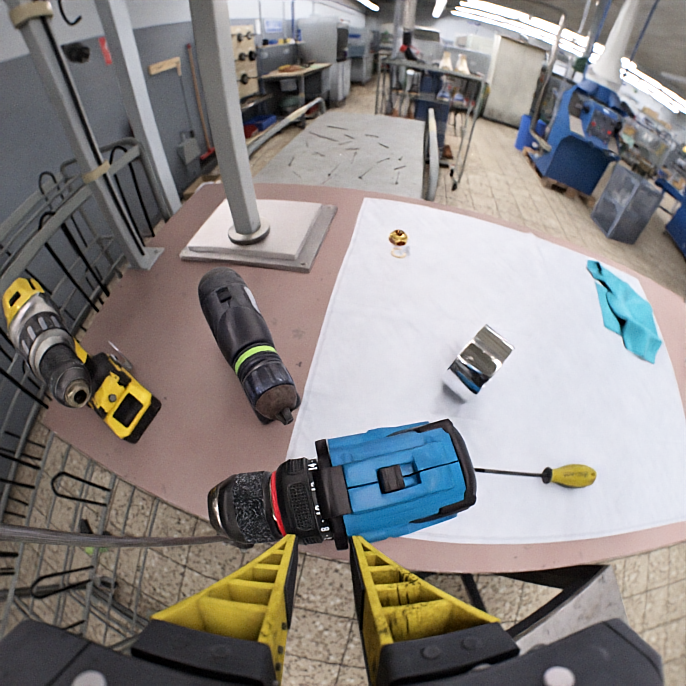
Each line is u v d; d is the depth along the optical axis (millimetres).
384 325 491
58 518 929
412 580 80
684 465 334
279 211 612
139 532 1000
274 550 102
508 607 875
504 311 518
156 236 626
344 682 709
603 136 1880
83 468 1112
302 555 1038
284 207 620
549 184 2783
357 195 705
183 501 334
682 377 449
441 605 63
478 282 554
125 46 373
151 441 373
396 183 799
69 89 203
